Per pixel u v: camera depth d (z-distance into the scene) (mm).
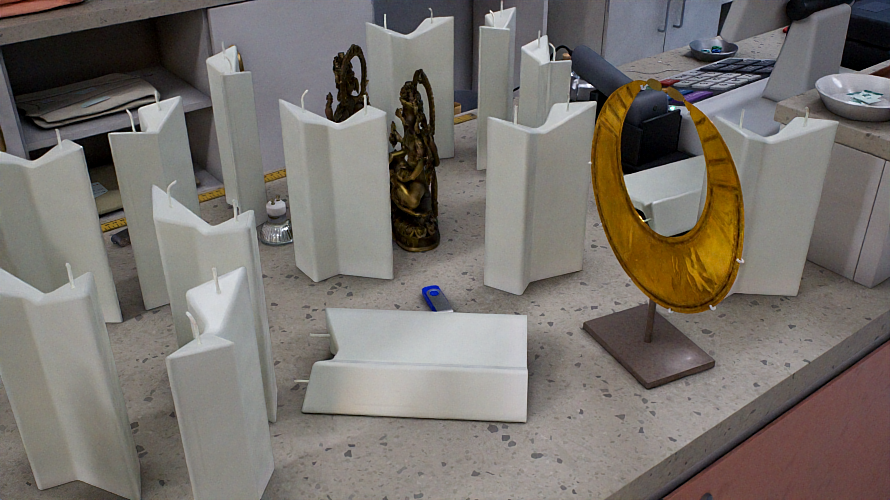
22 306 642
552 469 741
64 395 679
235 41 2162
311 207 942
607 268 1014
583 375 848
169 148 928
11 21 1865
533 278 988
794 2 1186
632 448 763
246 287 644
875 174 927
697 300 785
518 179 897
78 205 854
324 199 948
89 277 637
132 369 858
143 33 2378
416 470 741
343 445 767
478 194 1174
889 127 931
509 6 2906
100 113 2102
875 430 1172
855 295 965
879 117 934
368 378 798
